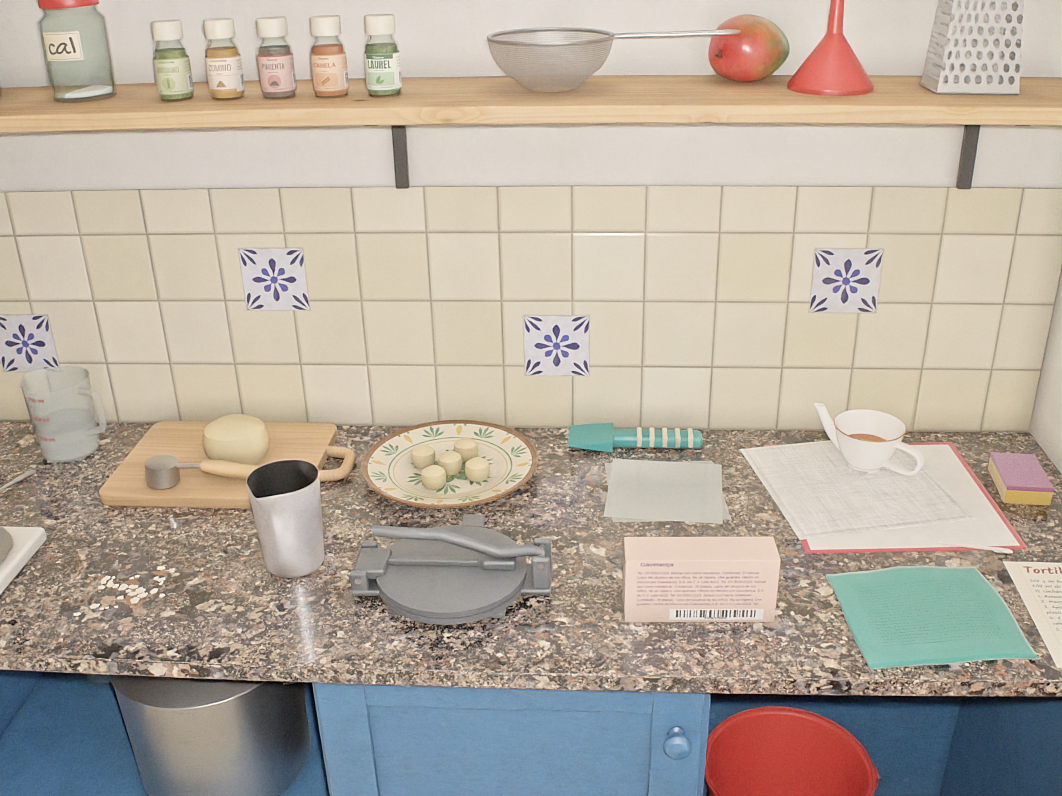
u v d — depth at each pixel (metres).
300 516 1.302
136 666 1.204
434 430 1.669
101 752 1.632
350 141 1.530
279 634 1.241
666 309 1.611
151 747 1.457
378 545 1.409
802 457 1.603
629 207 1.544
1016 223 1.519
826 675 1.158
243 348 1.681
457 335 1.650
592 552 1.386
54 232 1.612
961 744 1.888
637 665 1.181
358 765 1.299
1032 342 1.599
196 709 1.410
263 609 1.285
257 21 1.306
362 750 1.287
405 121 1.274
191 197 1.576
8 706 1.688
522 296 1.615
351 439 1.686
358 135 1.526
